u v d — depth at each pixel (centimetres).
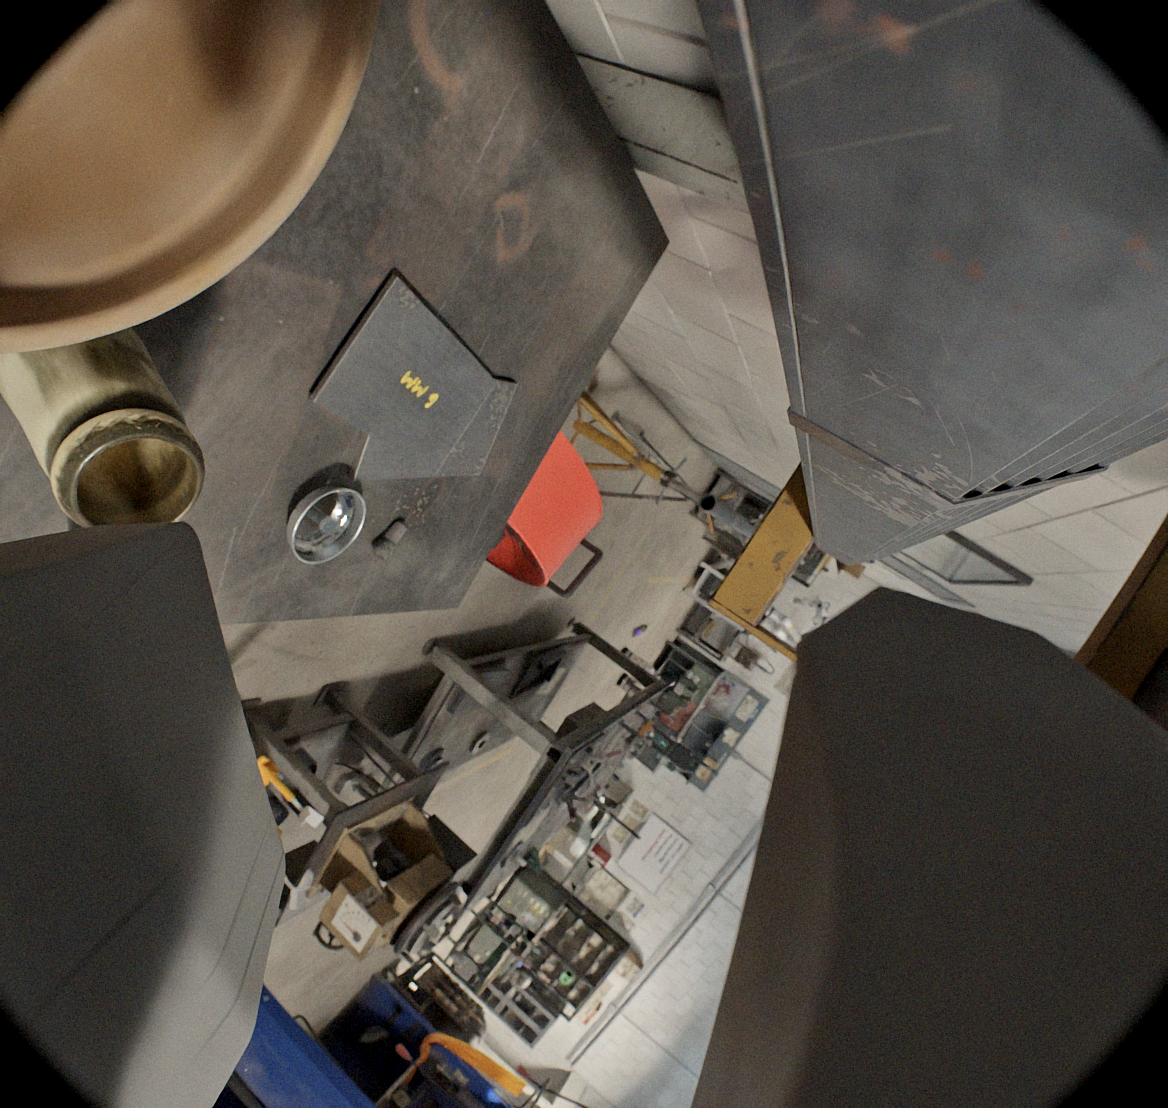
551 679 404.9
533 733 271.8
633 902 971.8
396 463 62.9
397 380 55.6
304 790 194.8
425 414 61.3
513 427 78.7
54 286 23.5
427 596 85.2
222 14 25.1
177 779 6.6
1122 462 82.9
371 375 52.8
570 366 81.5
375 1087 586.4
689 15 52.3
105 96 25.3
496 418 72.7
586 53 67.7
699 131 61.4
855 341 8.0
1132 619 47.6
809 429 14.5
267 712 221.7
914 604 5.2
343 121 26.8
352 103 26.6
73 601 5.1
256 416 47.6
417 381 57.8
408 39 39.0
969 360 6.5
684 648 927.7
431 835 222.6
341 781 297.8
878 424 11.0
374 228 46.4
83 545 5.6
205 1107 6.8
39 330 21.7
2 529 35.6
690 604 886.3
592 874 998.8
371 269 48.4
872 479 15.9
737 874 914.8
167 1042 6.3
